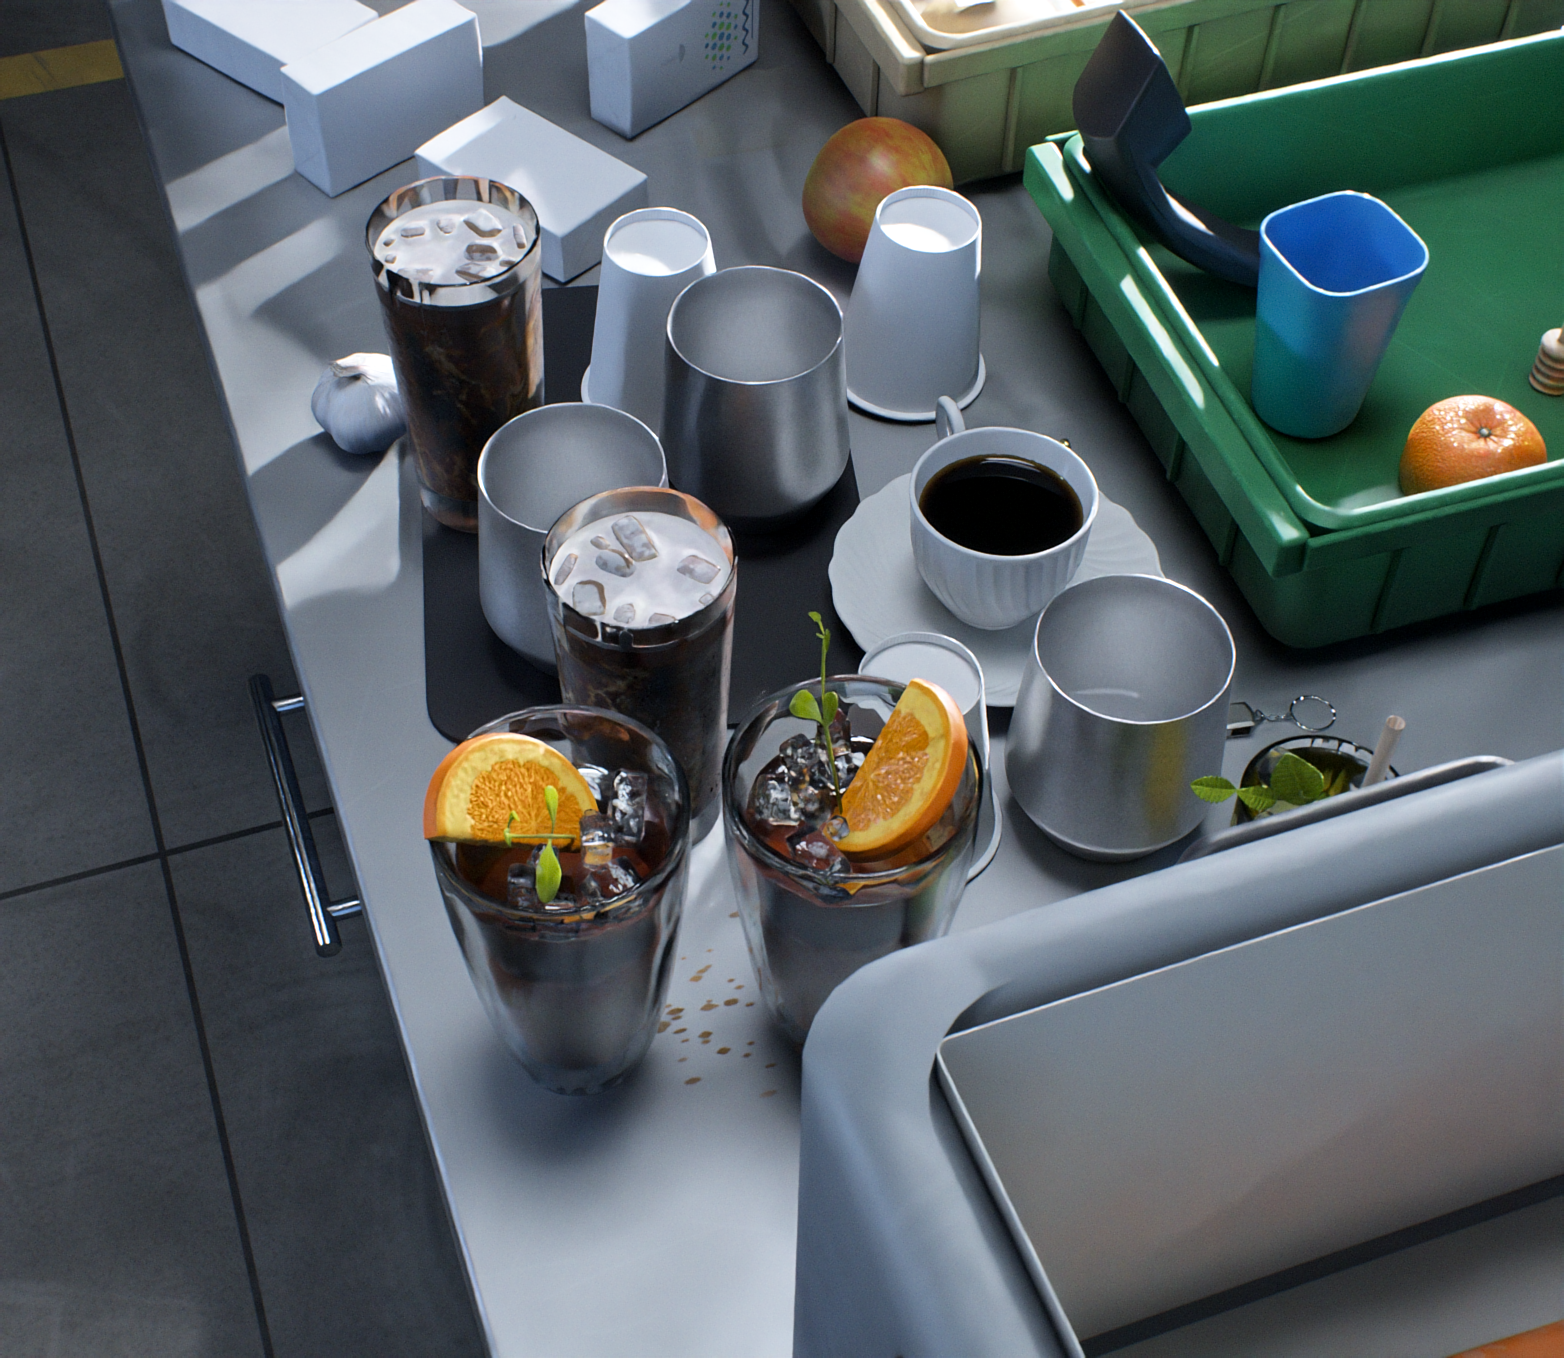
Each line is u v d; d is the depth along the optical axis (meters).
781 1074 0.900
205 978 1.944
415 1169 1.831
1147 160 1.077
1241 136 1.164
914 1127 0.587
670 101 1.284
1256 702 1.022
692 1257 0.851
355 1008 1.926
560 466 1.012
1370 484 1.091
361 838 0.972
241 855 2.026
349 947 1.964
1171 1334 0.796
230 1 1.302
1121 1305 0.779
